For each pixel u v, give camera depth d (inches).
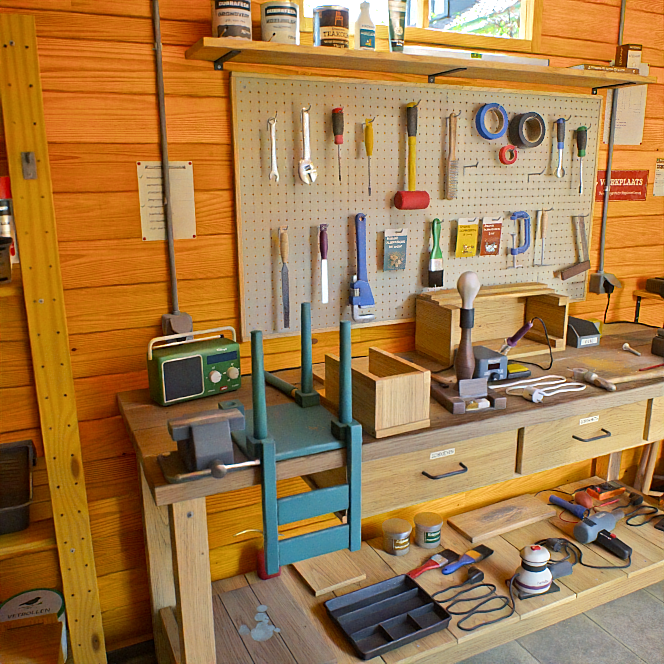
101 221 65.24
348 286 78.10
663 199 99.72
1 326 63.39
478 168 82.38
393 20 69.42
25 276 45.52
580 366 77.58
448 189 79.32
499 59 78.63
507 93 81.73
